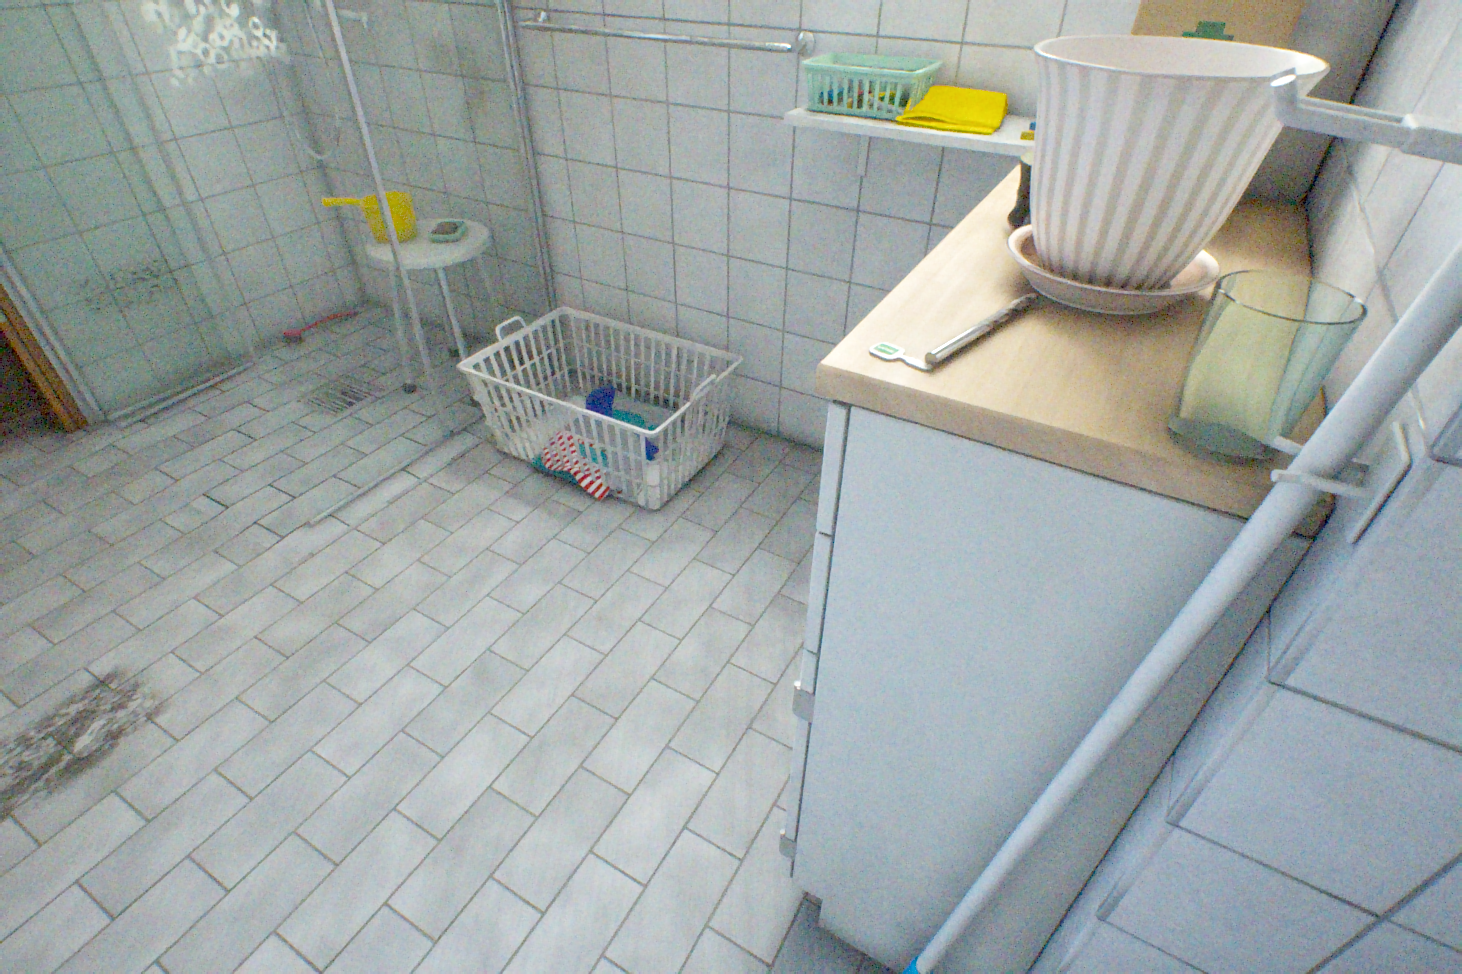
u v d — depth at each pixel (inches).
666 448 74.53
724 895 41.51
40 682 52.51
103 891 41.44
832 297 65.35
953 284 25.02
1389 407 13.20
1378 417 13.33
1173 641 17.92
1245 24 27.71
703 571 61.57
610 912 40.71
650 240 72.05
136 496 68.98
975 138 45.67
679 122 63.77
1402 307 16.34
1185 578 18.50
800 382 72.07
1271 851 18.74
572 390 84.39
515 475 71.79
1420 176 18.31
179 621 57.02
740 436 77.26
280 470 71.97
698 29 58.63
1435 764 15.36
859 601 24.88
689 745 48.83
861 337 21.92
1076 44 23.41
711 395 67.29
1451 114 17.69
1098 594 20.02
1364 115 11.76
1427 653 14.25
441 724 49.98
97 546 63.60
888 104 50.29
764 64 57.49
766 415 76.51
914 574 22.99
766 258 66.60
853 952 39.21
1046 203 22.63
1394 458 13.48
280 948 39.23
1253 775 17.78
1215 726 18.71
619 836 44.03
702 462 72.19
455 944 39.42
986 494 20.12
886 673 26.16
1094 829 25.05
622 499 68.77
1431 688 14.57
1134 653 20.45
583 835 44.07
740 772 47.31
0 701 51.24
